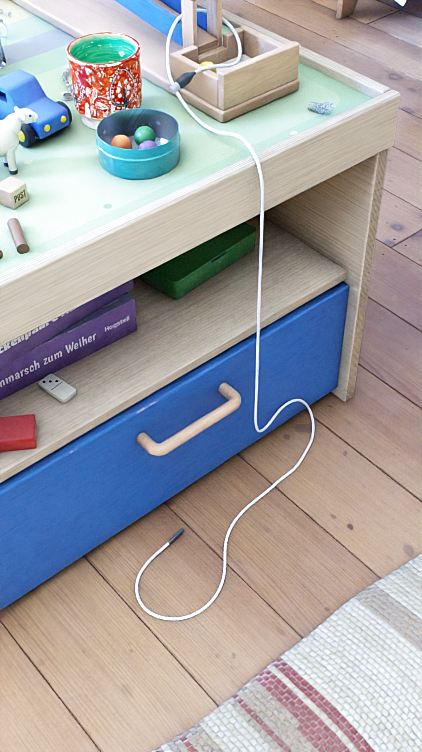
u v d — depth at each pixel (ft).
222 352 4.042
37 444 3.573
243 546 4.232
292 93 3.776
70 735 3.604
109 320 3.891
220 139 3.521
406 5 8.503
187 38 3.739
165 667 3.806
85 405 3.720
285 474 4.517
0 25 4.275
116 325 3.937
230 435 4.389
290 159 3.438
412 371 5.041
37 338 3.681
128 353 3.938
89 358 3.918
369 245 4.171
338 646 3.833
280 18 8.329
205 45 3.771
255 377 4.253
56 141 3.523
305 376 4.559
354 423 4.771
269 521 4.331
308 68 3.934
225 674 3.781
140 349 3.955
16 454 3.537
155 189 3.279
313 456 4.614
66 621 3.964
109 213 3.176
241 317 4.098
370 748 3.533
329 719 3.610
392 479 4.509
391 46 7.899
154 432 3.952
